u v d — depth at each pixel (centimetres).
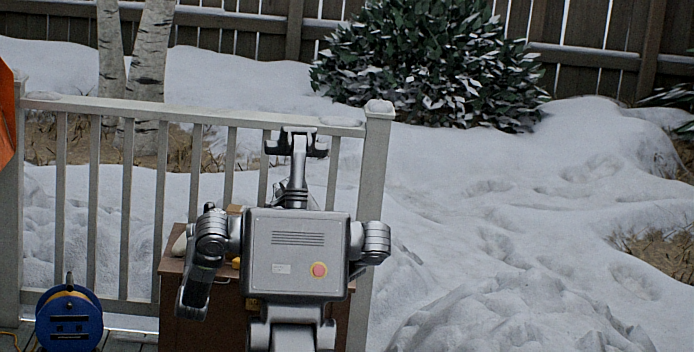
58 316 442.2
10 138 449.2
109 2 693.8
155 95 668.5
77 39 840.1
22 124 452.9
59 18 835.7
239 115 448.6
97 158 454.5
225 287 418.6
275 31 834.3
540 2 830.5
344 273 338.2
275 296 335.4
